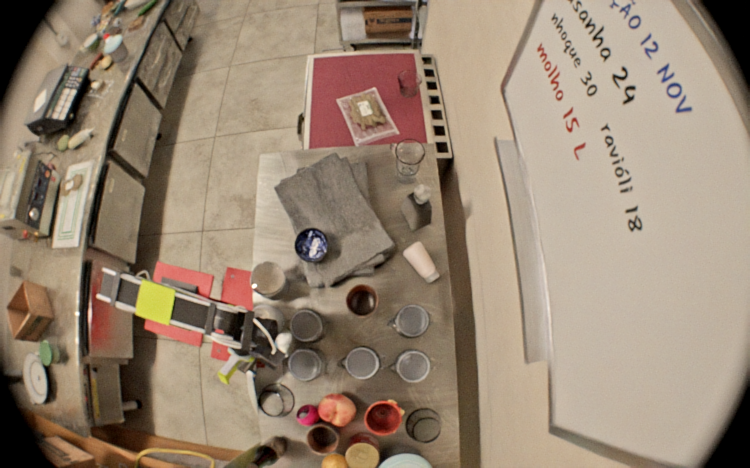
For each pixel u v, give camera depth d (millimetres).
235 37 2489
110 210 1460
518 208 630
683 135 233
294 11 2565
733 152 169
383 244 974
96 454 1155
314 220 996
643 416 282
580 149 440
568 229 496
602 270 405
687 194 240
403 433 880
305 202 1010
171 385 1750
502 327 836
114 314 1431
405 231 1040
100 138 1431
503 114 749
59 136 1456
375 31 2260
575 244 476
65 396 1054
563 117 474
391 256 1019
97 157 1398
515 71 622
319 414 846
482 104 886
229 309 641
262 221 1047
